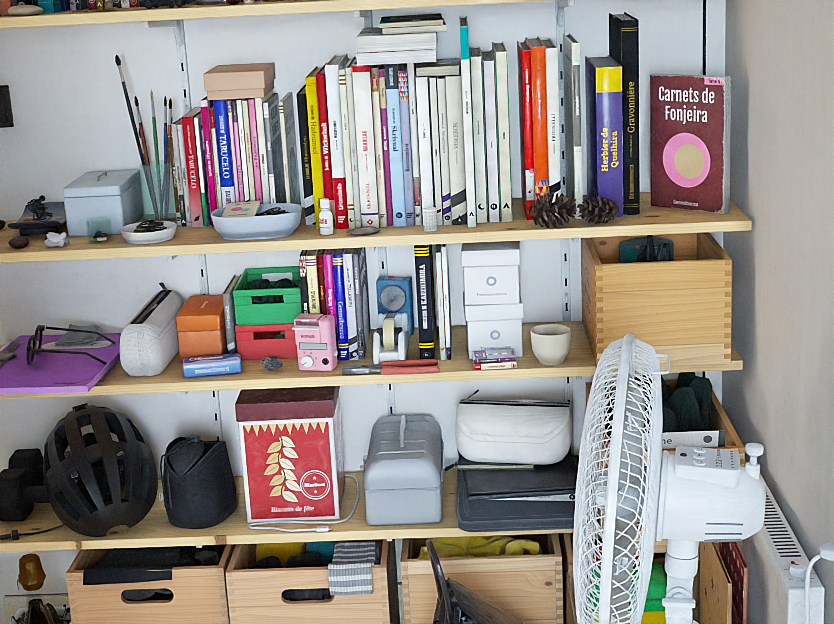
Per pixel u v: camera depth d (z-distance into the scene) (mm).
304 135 2422
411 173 2391
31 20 2265
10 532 2573
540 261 2658
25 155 2632
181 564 2575
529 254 2654
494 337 2461
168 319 2534
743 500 1687
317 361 2443
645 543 1602
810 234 1958
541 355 2407
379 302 2619
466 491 2462
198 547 2535
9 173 2643
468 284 2436
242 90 2415
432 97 2347
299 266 2650
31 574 2535
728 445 2379
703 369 2394
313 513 2551
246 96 2418
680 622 1775
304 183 2448
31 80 2593
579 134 2360
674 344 2367
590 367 2399
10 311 2719
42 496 2611
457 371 2410
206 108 2425
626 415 1653
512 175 2613
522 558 2489
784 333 2148
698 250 2589
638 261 2414
